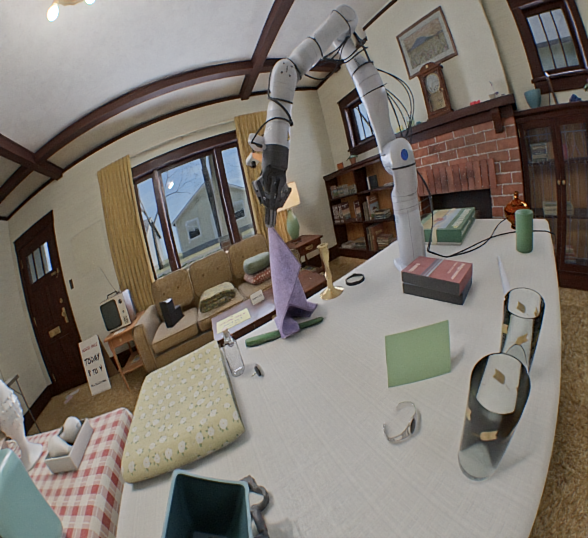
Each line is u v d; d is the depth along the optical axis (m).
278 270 0.557
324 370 0.416
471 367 0.251
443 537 0.092
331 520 0.166
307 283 1.920
